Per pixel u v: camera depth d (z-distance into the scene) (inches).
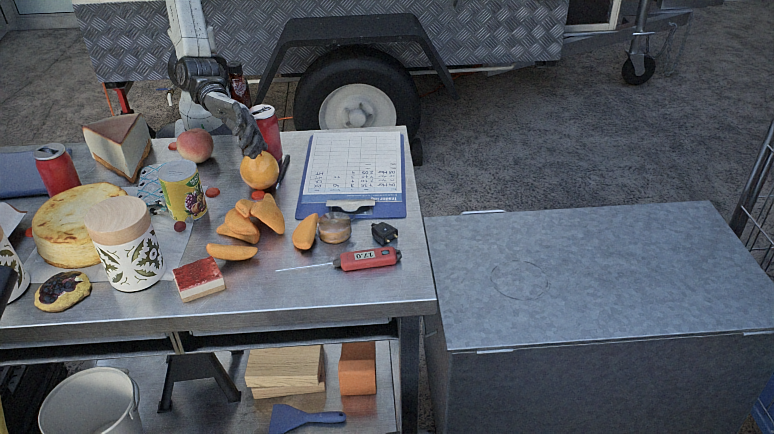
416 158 117.19
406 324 45.71
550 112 133.41
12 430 69.14
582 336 54.18
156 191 51.91
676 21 137.91
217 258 44.88
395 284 43.69
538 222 66.47
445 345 53.98
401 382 50.07
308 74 105.65
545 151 121.53
